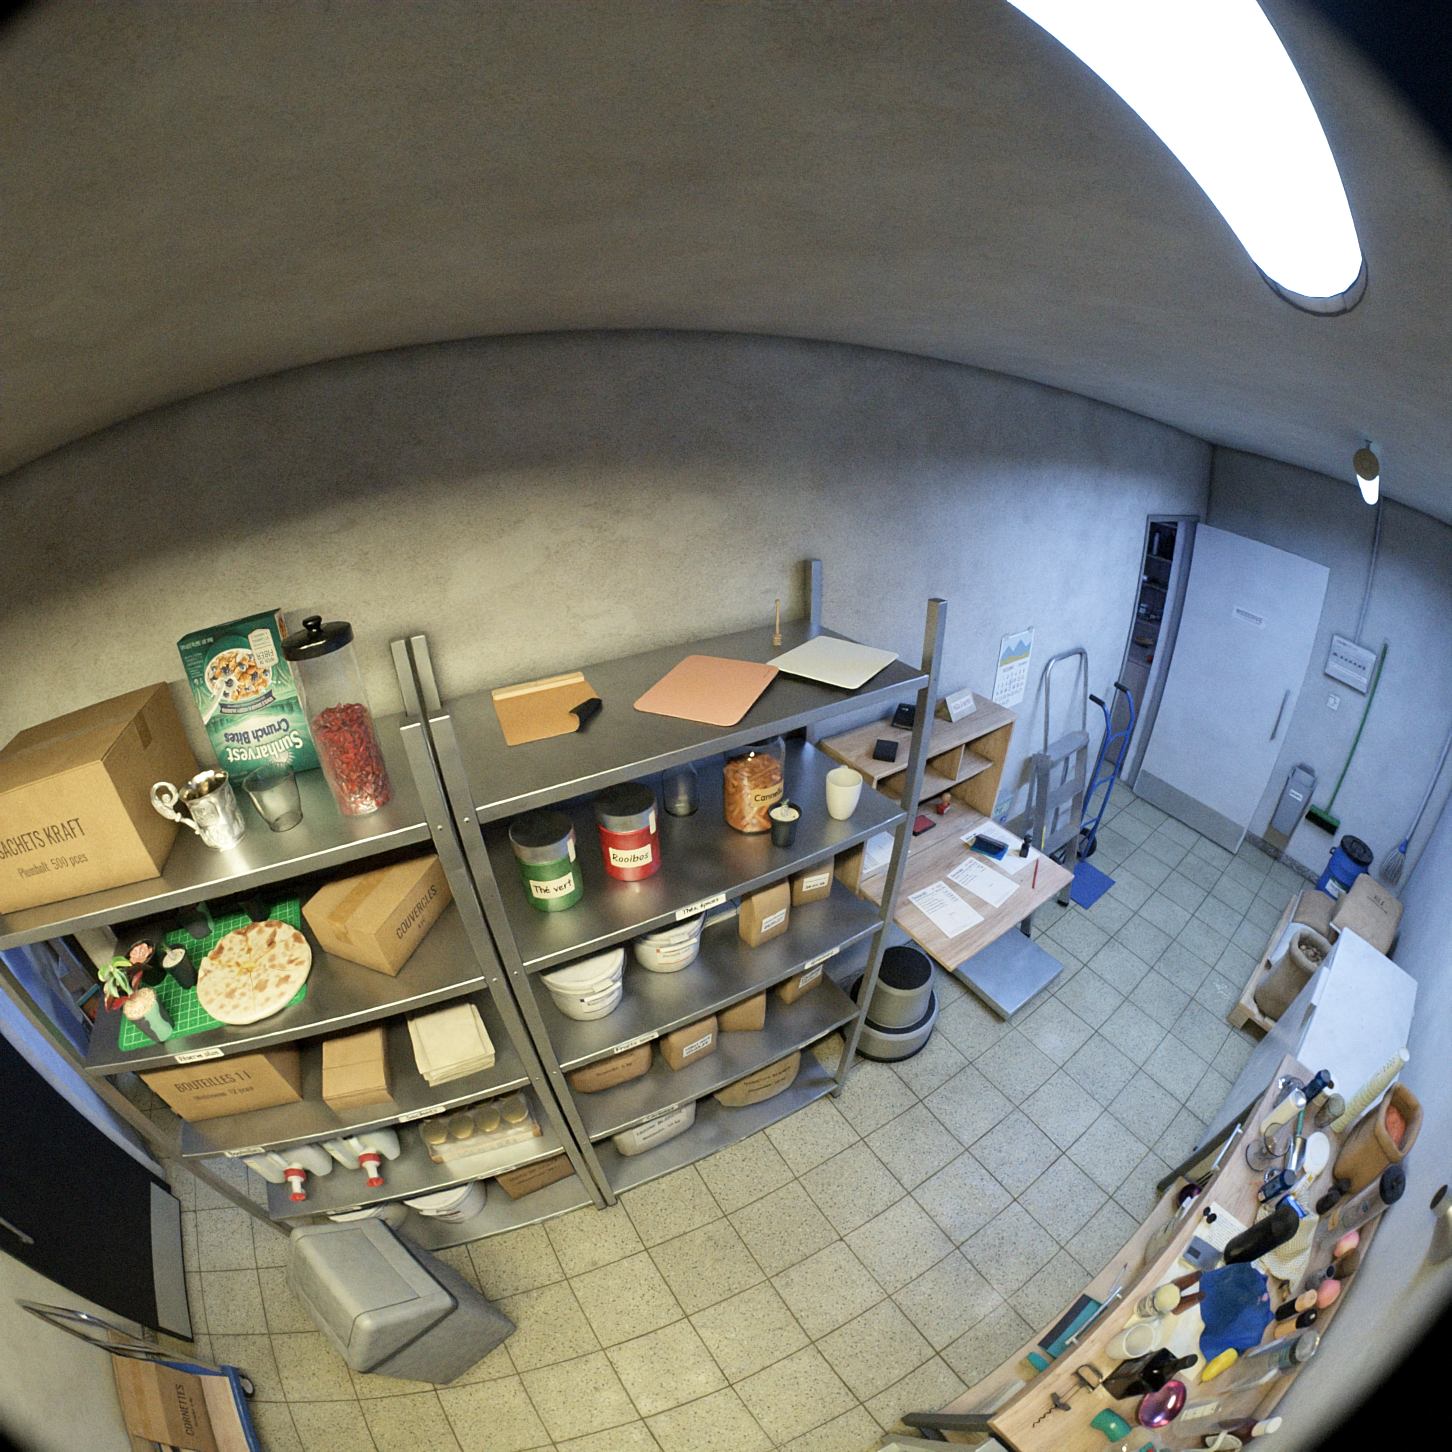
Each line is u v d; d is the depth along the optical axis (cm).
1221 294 34.5
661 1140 181.5
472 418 104.1
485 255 50.2
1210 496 268.4
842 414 138.3
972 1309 116.2
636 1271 148.0
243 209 24.1
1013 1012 221.9
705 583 141.9
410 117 20.1
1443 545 115.6
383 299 58.3
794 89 20.8
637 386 115.0
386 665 116.7
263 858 77.3
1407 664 158.9
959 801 217.4
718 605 146.0
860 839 133.5
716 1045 167.3
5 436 42.0
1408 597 149.9
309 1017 90.8
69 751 65.0
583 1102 153.3
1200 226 22.7
